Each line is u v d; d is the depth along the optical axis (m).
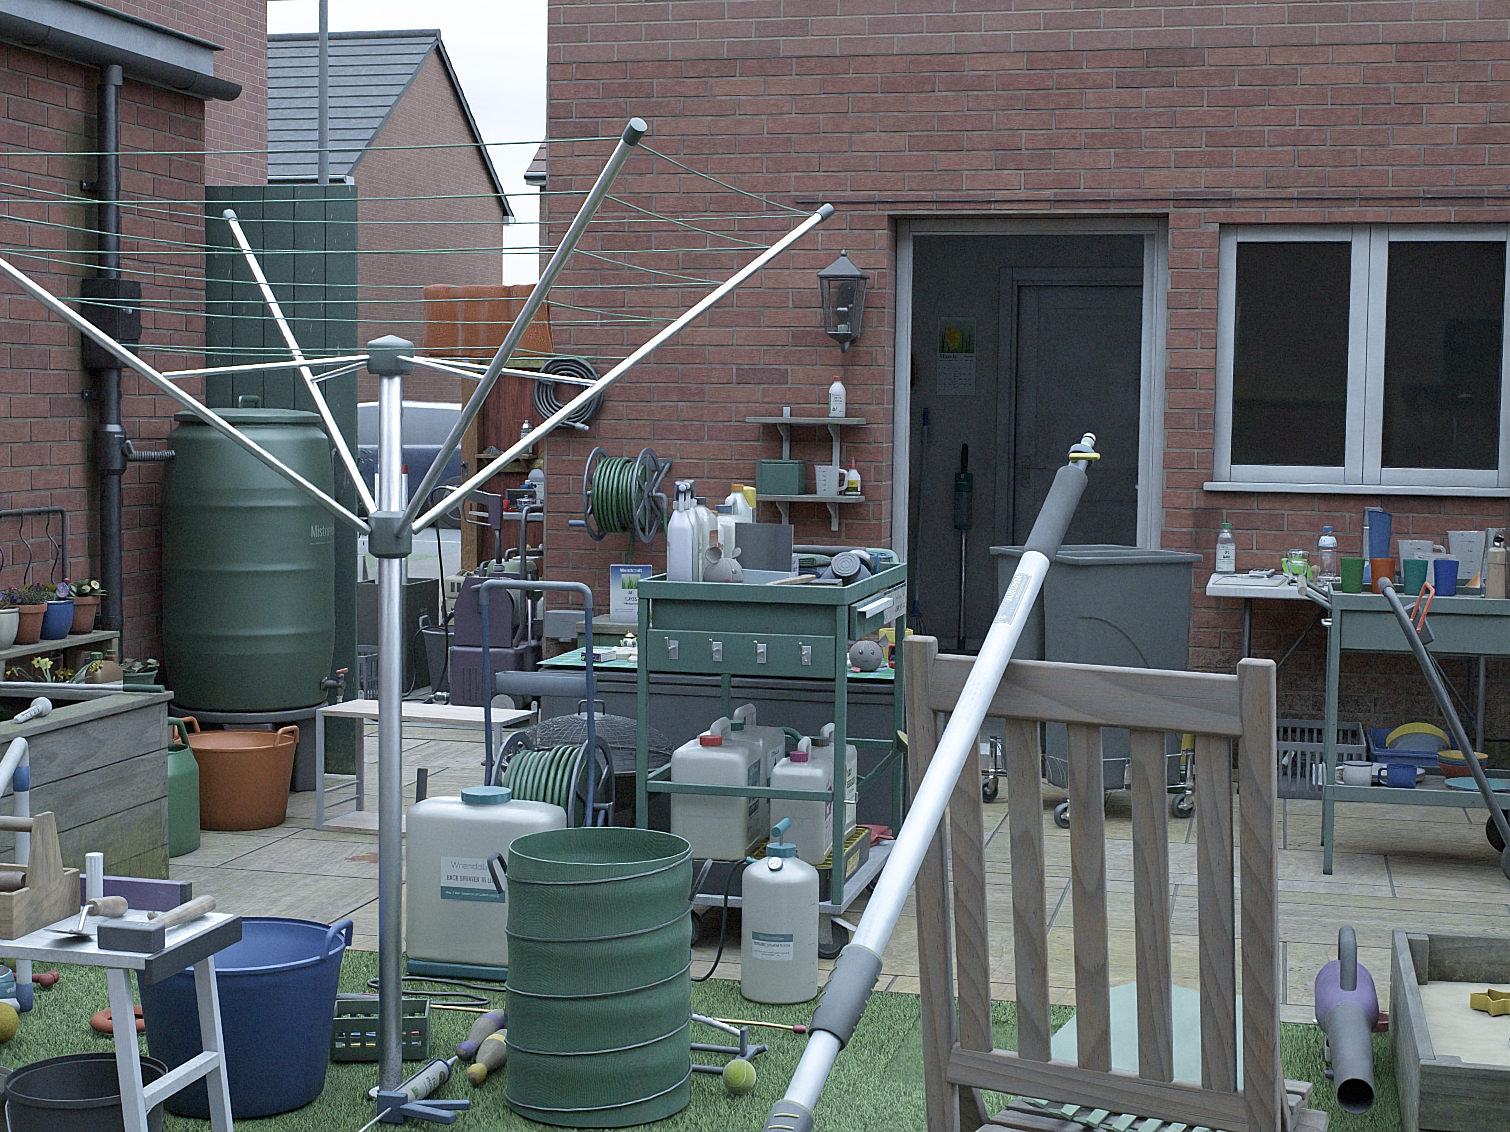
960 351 11.620
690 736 6.383
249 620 7.011
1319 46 7.931
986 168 8.246
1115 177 8.135
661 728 6.402
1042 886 2.595
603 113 8.587
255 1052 4.029
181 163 7.407
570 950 4.000
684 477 8.612
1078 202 8.174
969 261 11.579
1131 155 8.115
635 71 8.545
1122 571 6.958
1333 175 7.948
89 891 3.571
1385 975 5.191
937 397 11.669
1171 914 5.813
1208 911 2.497
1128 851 6.612
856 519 8.459
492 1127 4.031
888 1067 4.463
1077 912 2.578
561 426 8.645
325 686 7.224
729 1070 4.222
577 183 8.632
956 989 5.022
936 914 2.666
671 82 8.513
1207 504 8.136
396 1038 4.189
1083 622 6.927
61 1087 3.625
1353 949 4.375
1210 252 8.071
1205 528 8.146
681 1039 4.123
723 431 8.559
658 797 6.419
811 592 5.167
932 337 11.653
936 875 2.654
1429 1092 3.700
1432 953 4.627
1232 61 8.005
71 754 5.400
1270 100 7.984
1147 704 2.471
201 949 3.472
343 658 7.637
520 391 12.442
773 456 8.517
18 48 6.440
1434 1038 4.194
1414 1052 3.843
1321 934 5.592
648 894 4.020
